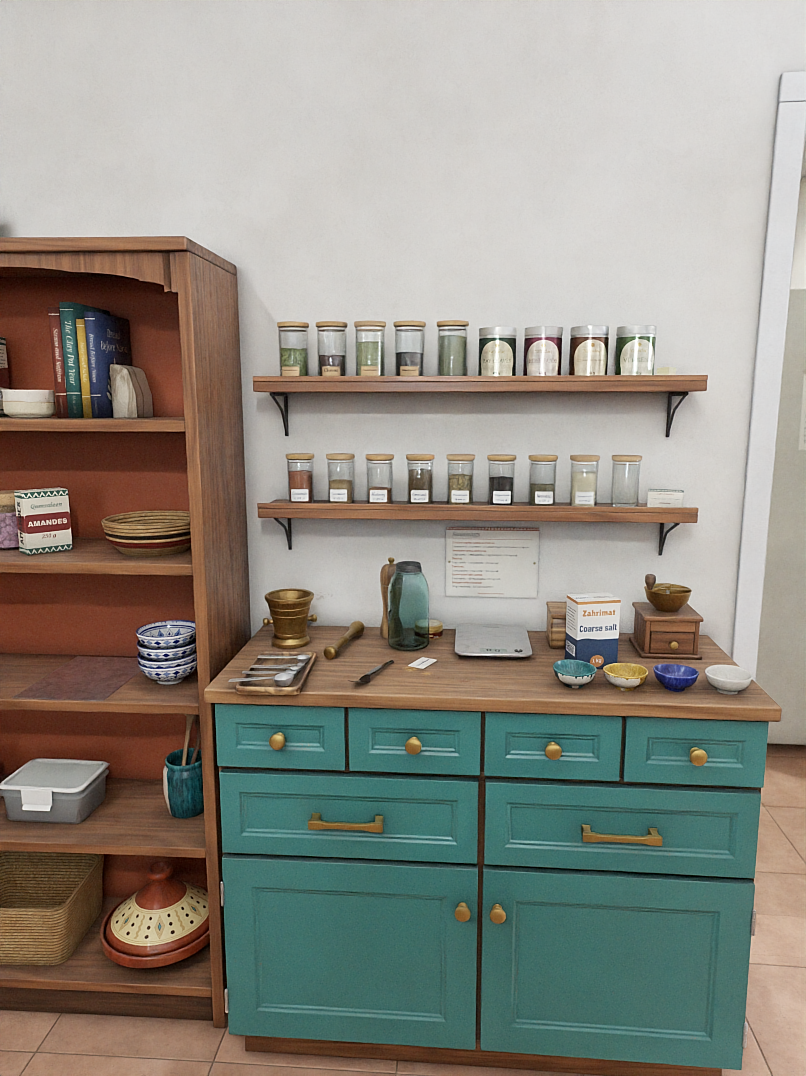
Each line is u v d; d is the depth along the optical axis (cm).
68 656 198.4
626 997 158.4
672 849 151.7
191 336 152.5
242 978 164.0
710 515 182.0
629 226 172.1
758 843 255.1
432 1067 170.2
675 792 149.1
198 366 155.4
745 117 166.6
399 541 189.0
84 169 179.2
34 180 180.5
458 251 175.9
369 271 178.2
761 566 181.8
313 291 180.0
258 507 173.3
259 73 172.6
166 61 173.7
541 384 163.7
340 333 175.8
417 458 173.0
